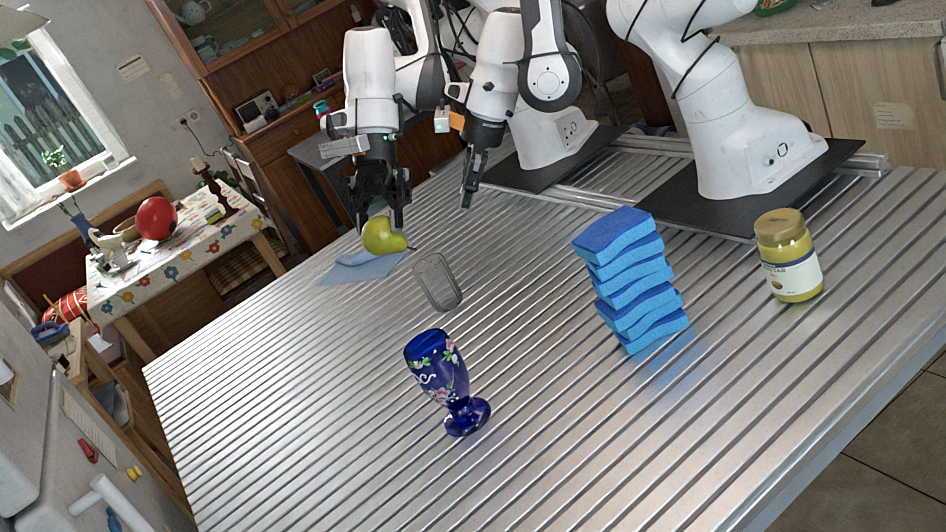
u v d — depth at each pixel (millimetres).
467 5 3349
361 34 1259
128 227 3865
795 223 995
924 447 1767
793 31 1917
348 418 1299
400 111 1289
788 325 1017
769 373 959
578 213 1585
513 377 1191
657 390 1021
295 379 1507
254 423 1428
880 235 1093
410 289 1628
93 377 3259
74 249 4236
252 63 4497
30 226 4163
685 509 838
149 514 1389
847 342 944
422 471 1098
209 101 4394
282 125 4258
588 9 3998
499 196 1856
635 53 3660
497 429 1107
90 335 3736
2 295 3823
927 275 983
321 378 1463
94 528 1093
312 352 1576
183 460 1427
